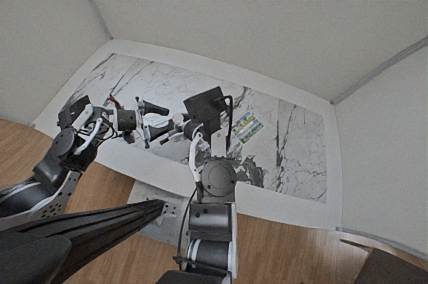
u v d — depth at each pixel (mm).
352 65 491
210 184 204
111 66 625
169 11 530
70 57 530
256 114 608
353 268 941
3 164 913
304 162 544
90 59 635
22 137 1024
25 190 171
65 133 212
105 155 454
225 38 600
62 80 532
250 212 445
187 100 204
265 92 672
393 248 1052
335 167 555
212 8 486
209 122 226
